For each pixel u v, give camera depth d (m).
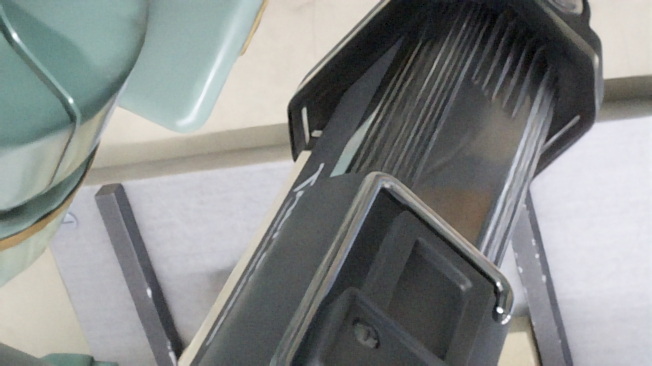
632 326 0.570
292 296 0.250
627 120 0.535
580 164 0.546
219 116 0.590
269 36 0.570
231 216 0.591
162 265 0.609
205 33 0.408
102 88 0.300
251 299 0.254
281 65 0.574
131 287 0.607
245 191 0.585
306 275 0.254
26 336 0.660
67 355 0.226
